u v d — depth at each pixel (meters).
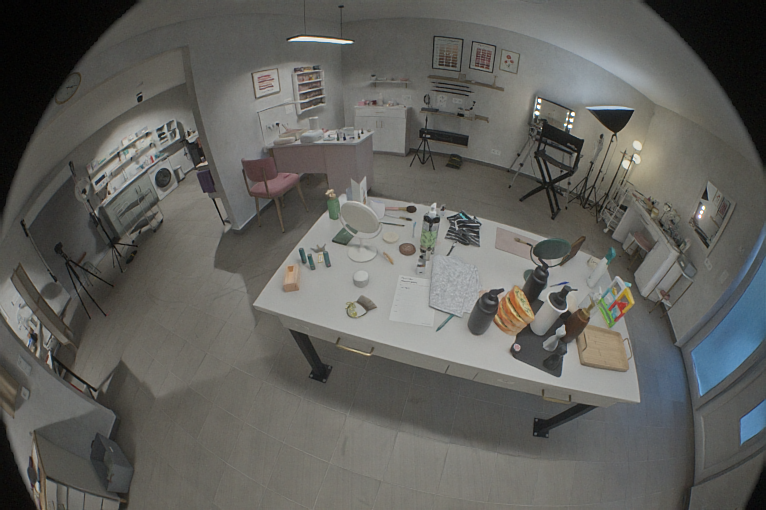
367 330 0.809
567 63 1.611
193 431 1.213
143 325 1.673
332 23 1.851
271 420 1.324
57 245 0.812
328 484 1.134
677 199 1.435
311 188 2.939
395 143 3.444
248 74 1.414
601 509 0.895
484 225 1.174
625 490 0.921
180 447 1.130
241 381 1.454
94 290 2.002
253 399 1.391
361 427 1.332
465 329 0.816
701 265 1.151
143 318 1.721
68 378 1.134
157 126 2.698
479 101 2.740
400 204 1.261
